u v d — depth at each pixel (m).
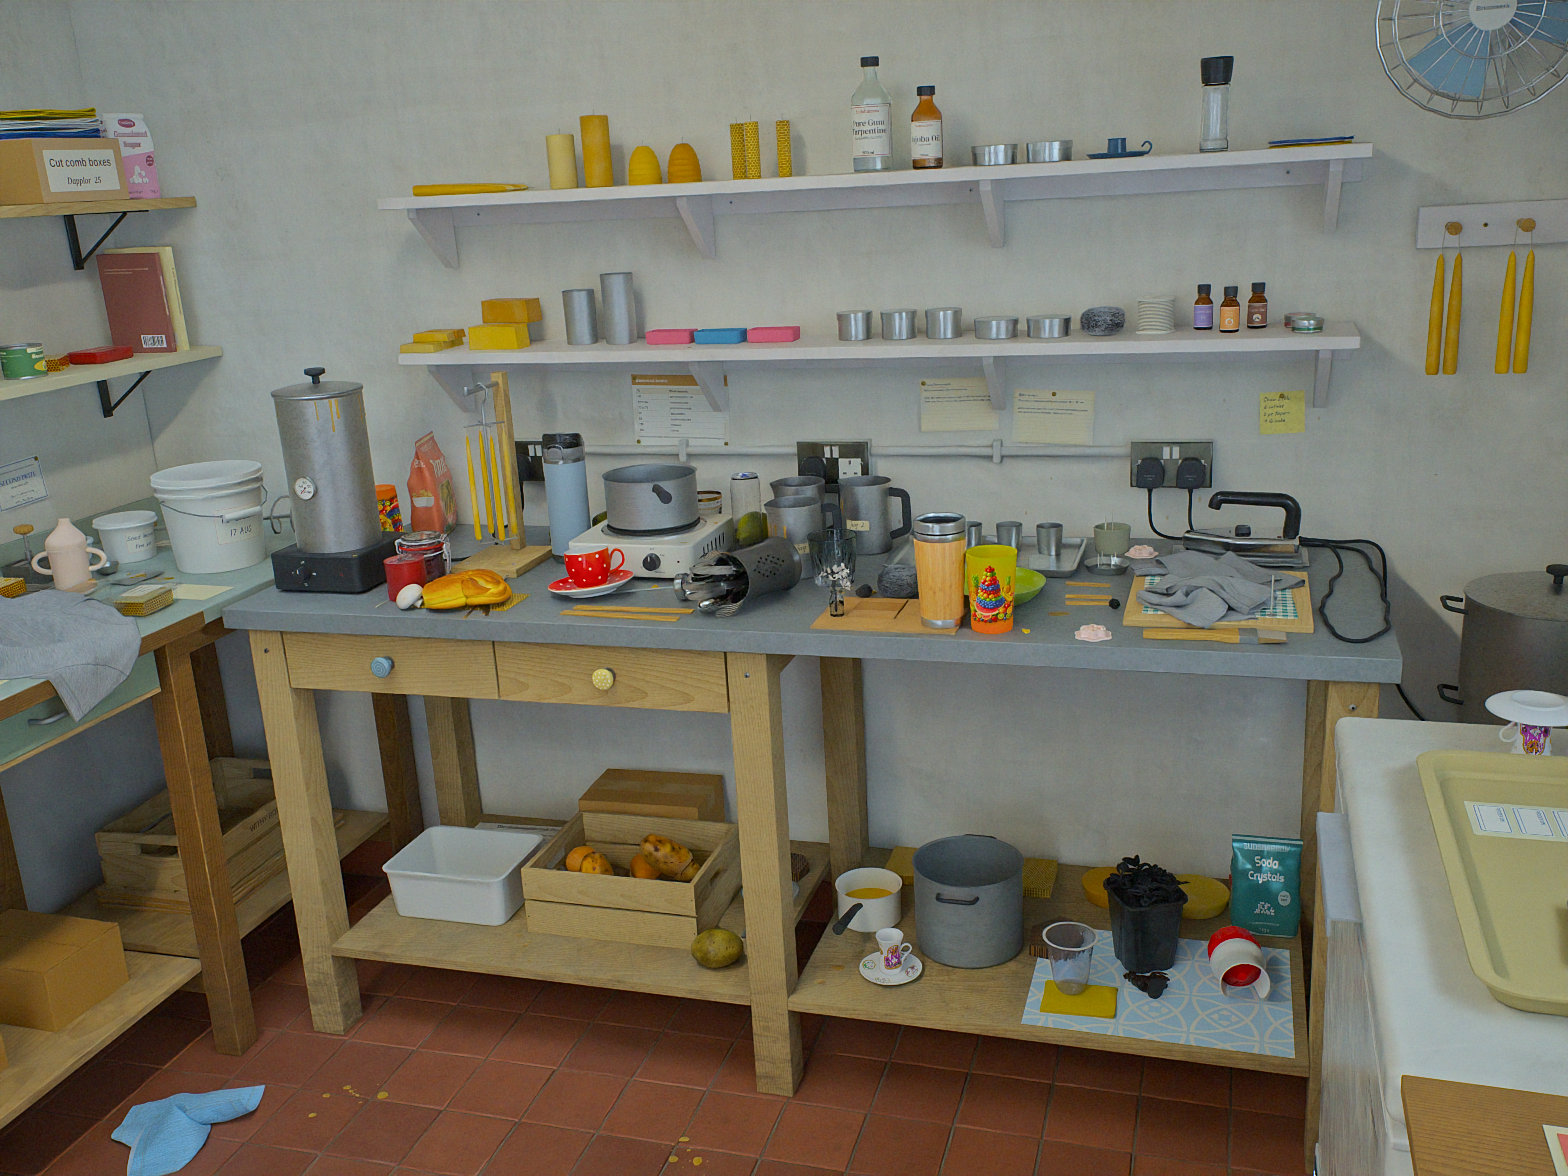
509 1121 2.627
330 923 2.863
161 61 3.111
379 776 3.496
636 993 3.006
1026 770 2.996
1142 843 2.967
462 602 2.556
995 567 2.244
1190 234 2.607
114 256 3.141
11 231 3.010
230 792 3.425
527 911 2.858
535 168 2.933
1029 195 2.646
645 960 2.743
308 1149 2.587
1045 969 2.633
